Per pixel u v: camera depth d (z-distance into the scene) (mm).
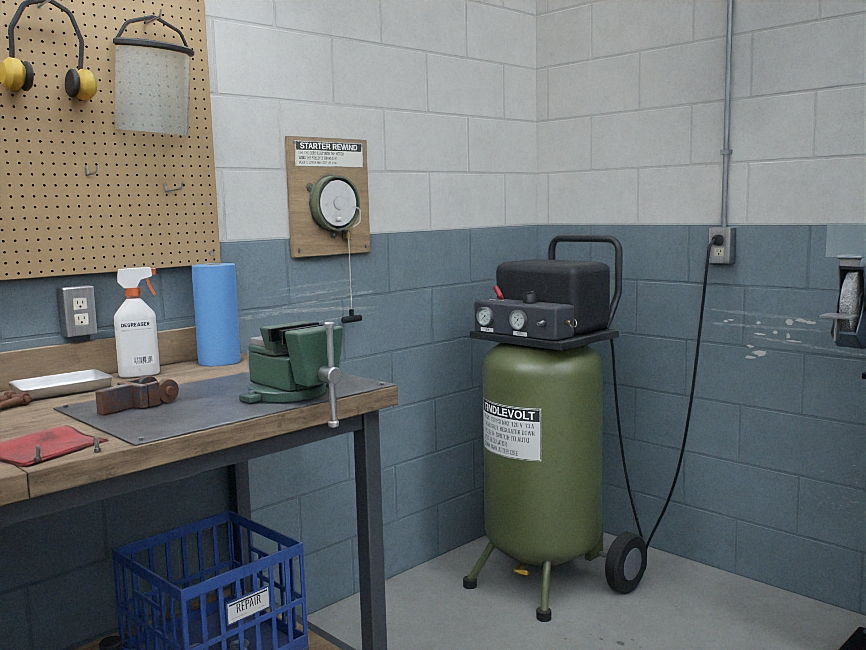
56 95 1898
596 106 2989
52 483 1313
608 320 2638
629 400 3039
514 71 3076
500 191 3080
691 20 2687
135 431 1492
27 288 1916
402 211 2736
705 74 2675
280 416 1616
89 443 1419
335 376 1636
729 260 2651
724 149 2636
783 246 2560
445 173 2864
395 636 2460
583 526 2592
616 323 3039
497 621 2534
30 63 1853
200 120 2160
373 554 1879
